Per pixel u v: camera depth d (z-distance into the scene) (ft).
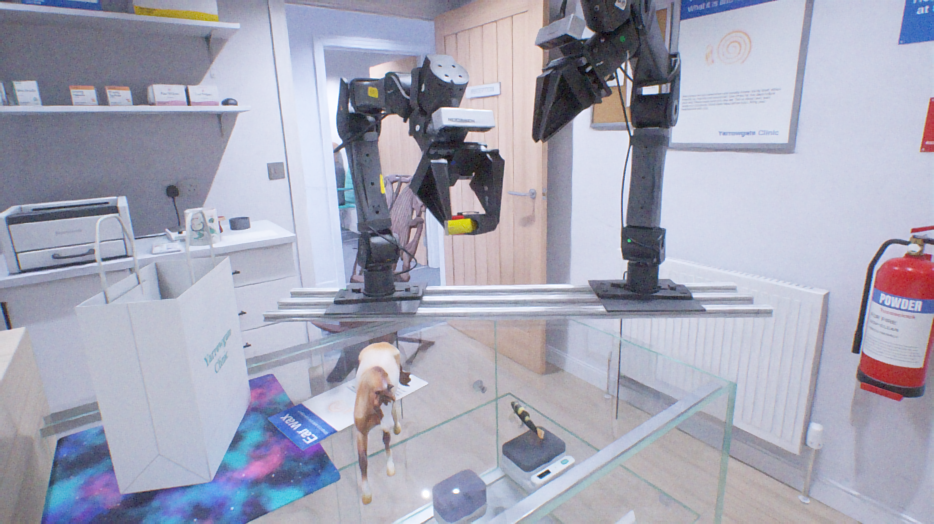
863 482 5.167
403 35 13.261
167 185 7.189
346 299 3.293
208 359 1.799
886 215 4.639
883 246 4.427
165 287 2.094
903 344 4.272
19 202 6.276
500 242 8.792
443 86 2.155
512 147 8.099
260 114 7.804
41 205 5.978
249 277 6.601
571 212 7.954
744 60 5.414
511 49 7.727
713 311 3.056
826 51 4.810
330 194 12.767
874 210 4.708
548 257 8.580
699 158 6.045
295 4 7.953
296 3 7.957
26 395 2.124
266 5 7.575
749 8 5.286
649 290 3.203
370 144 3.199
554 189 8.183
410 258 8.141
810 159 5.074
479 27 8.278
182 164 7.283
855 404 5.108
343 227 22.305
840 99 4.782
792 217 5.303
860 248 4.849
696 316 3.070
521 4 7.355
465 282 9.977
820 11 4.796
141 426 1.656
